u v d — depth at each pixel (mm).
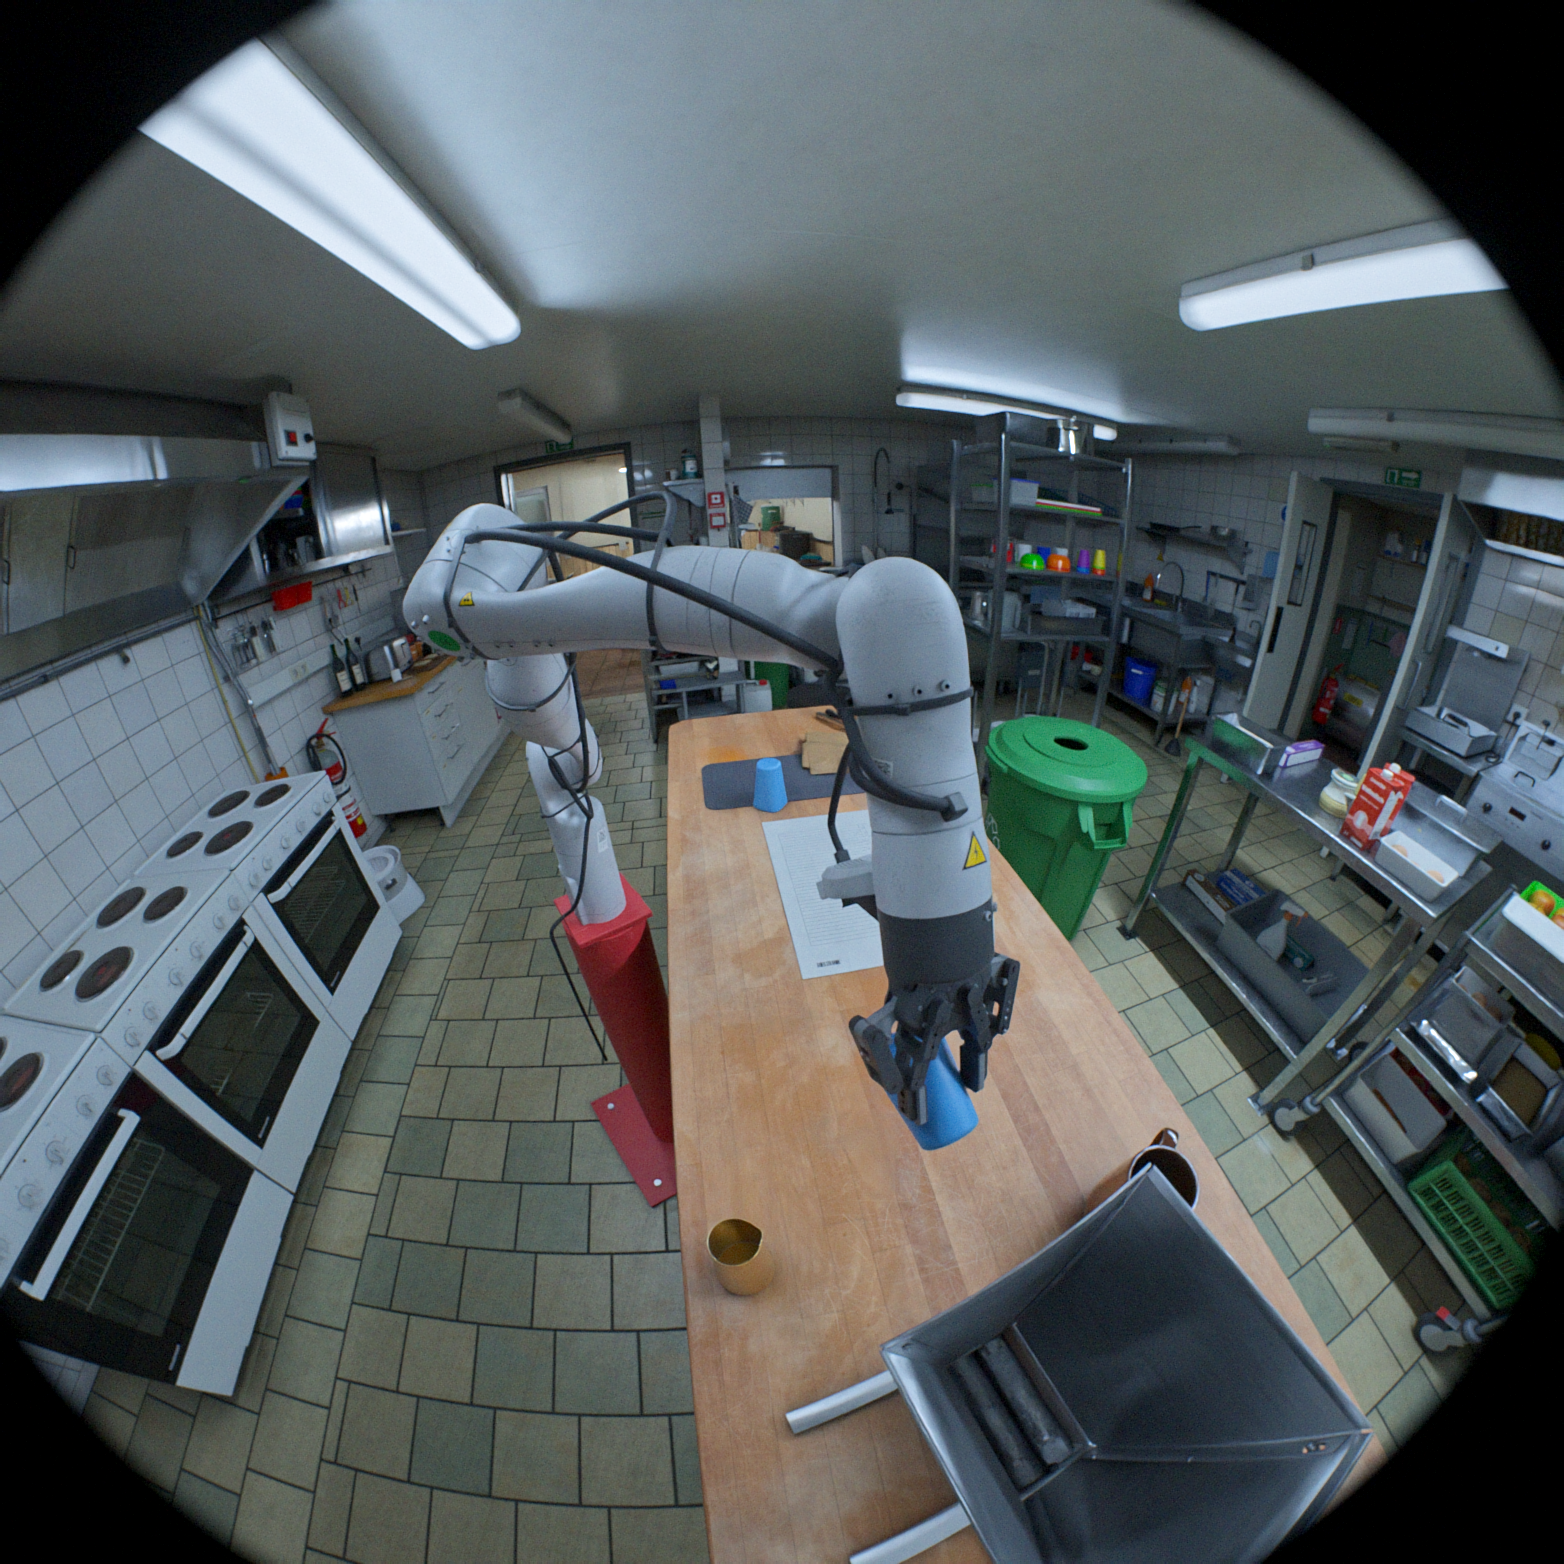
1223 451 2040
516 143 408
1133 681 3395
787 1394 296
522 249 738
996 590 2127
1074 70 244
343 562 1947
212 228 309
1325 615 2687
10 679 606
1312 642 2871
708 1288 391
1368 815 786
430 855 2562
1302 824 971
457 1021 1653
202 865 1069
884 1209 454
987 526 3336
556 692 515
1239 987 1232
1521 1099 373
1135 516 3476
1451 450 833
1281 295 501
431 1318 796
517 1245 1005
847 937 818
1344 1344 432
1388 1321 411
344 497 1891
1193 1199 303
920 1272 388
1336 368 770
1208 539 2570
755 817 1130
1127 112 286
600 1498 500
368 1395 591
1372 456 1326
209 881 1001
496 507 334
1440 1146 560
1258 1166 908
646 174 556
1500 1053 487
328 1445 460
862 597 262
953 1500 195
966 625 2540
